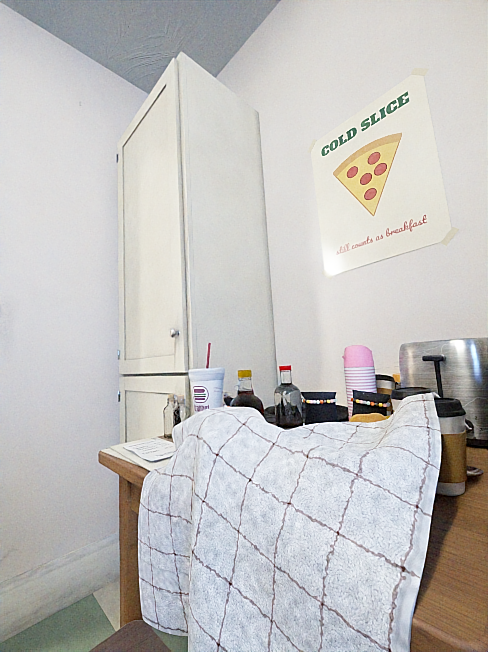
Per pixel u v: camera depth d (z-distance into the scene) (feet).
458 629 0.587
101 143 4.962
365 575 0.707
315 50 3.877
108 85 5.184
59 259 4.302
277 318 4.162
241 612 0.915
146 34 4.709
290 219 4.065
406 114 3.016
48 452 3.919
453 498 1.108
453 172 2.708
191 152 3.537
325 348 3.592
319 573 0.763
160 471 1.458
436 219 2.783
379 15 3.272
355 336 3.323
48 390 4.006
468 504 1.059
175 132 3.522
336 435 1.264
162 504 1.309
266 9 4.466
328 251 3.605
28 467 3.755
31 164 4.209
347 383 2.354
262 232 4.280
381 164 3.180
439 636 0.582
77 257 4.474
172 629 1.275
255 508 0.959
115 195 5.016
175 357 3.313
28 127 4.242
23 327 3.904
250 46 4.813
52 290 4.190
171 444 1.973
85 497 4.147
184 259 3.357
